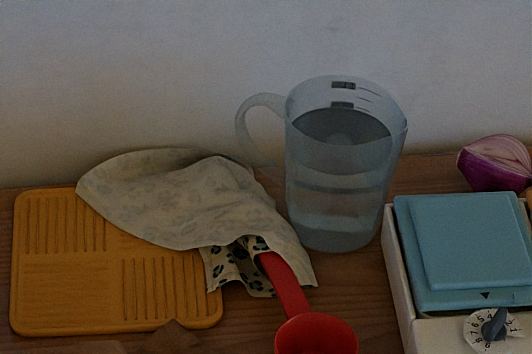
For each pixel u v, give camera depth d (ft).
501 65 4.569
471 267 3.890
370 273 4.209
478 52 4.514
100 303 4.049
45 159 4.520
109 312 4.022
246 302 4.097
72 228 4.297
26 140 4.452
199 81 4.407
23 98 4.334
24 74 4.271
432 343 3.749
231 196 4.344
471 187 4.538
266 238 4.057
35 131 4.433
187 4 4.196
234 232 4.177
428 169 4.603
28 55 4.225
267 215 4.271
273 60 4.399
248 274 4.176
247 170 4.530
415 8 4.349
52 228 4.294
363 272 4.211
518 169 4.417
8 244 4.253
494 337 3.714
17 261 4.163
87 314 4.012
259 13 4.264
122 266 4.172
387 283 4.177
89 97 4.376
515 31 4.479
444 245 3.959
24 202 4.384
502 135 4.452
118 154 4.558
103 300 4.059
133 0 4.153
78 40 4.219
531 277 3.864
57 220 4.319
